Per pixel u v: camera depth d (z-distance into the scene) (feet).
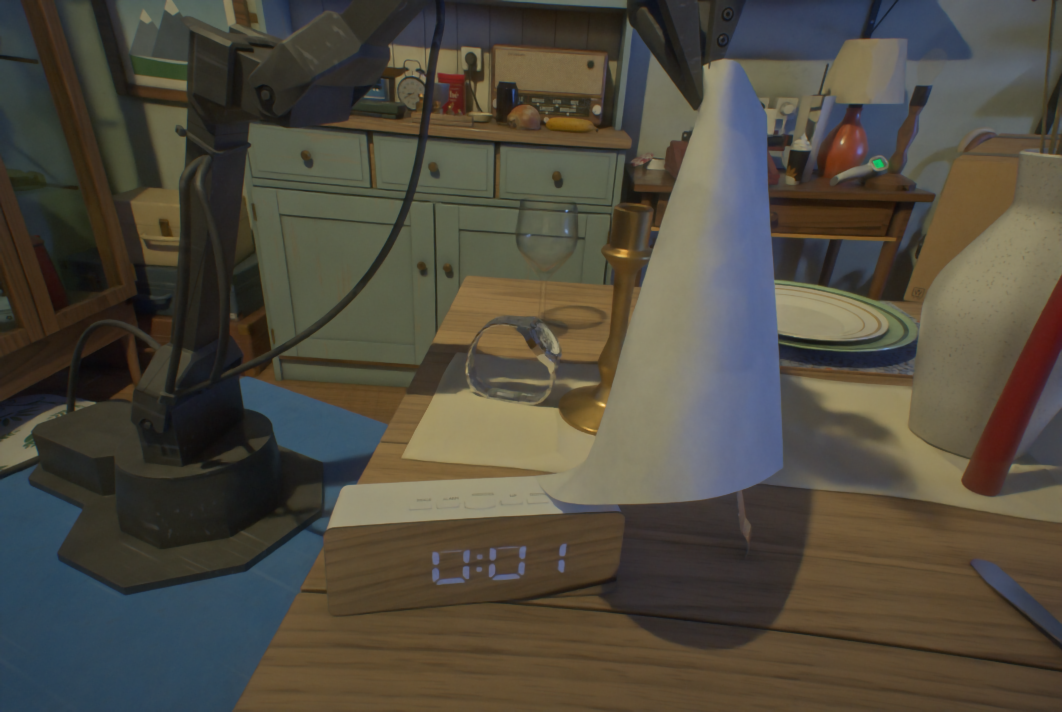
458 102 6.755
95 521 2.021
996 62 6.877
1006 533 1.477
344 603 1.123
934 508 1.537
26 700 1.542
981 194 3.801
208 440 1.975
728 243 1.007
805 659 1.117
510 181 5.991
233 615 1.743
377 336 6.700
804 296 2.754
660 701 1.022
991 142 4.824
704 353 0.973
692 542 1.357
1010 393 1.501
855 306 2.634
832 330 2.472
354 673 1.038
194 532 1.923
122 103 7.433
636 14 1.129
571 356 2.212
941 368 1.700
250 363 1.720
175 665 1.612
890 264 6.287
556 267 6.285
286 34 6.785
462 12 6.758
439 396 1.876
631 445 0.974
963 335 1.626
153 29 7.066
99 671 1.601
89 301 5.863
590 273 6.271
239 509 1.965
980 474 1.579
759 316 1.099
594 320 2.563
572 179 5.956
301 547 1.974
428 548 1.101
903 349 2.407
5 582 1.846
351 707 0.988
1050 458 1.778
